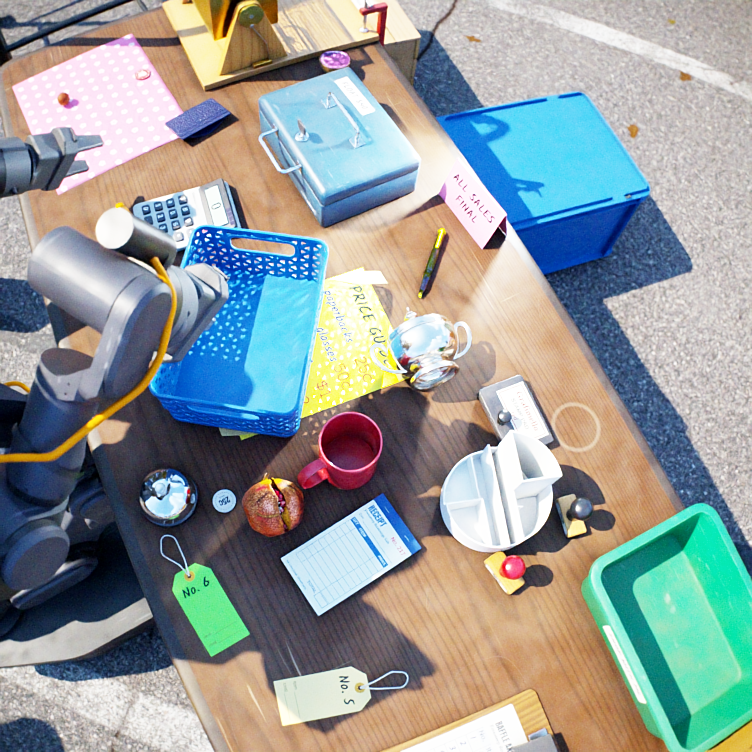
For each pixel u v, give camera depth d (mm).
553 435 1021
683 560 954
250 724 834
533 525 949
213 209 1108
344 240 1124
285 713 843
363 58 1295
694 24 2585
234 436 984
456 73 2304
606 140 1820
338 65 1235
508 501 930
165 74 1248
